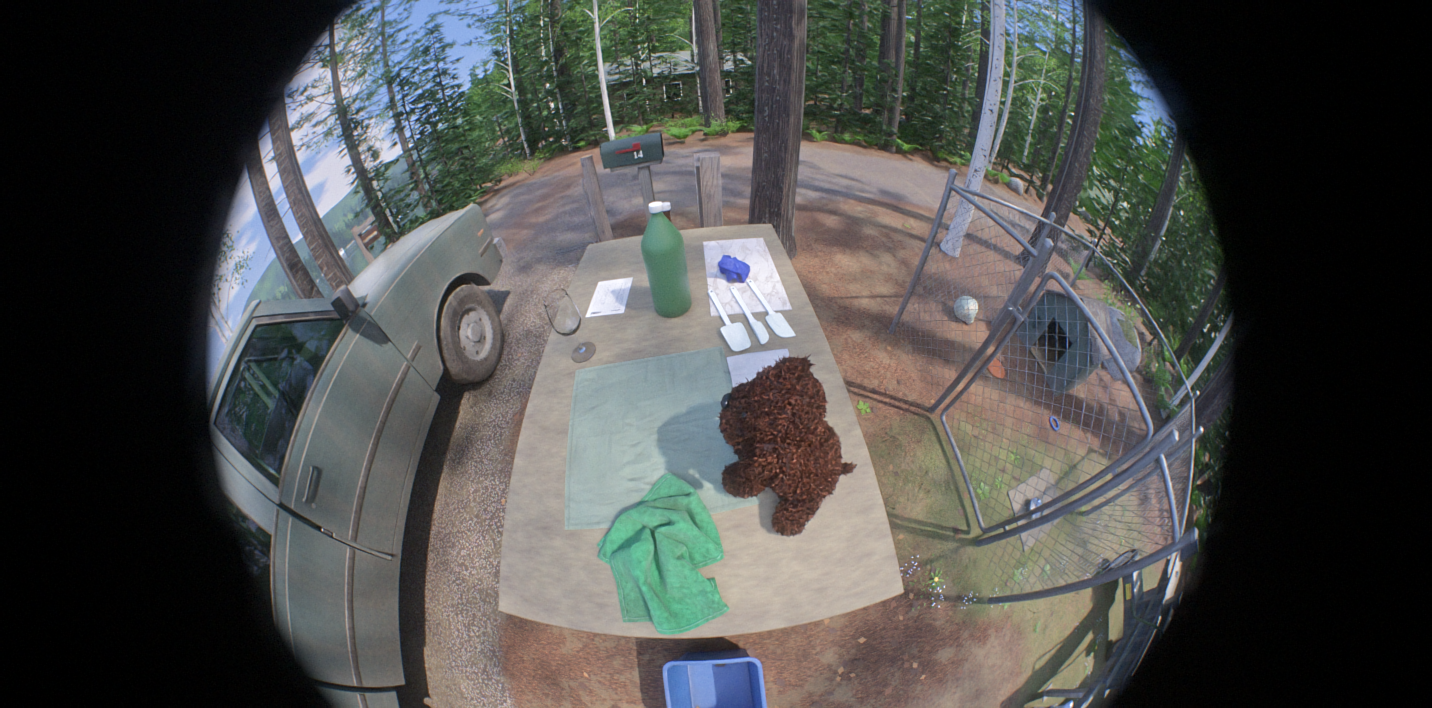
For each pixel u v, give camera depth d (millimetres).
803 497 433
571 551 448
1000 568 888
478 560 1163
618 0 6812
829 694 772
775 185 2156
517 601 368
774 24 1122
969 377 1857
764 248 1026
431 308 1316
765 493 519
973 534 1166
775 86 1519
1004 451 1444
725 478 506
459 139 5019
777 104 1628
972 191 1185
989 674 548
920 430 1637
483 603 997
